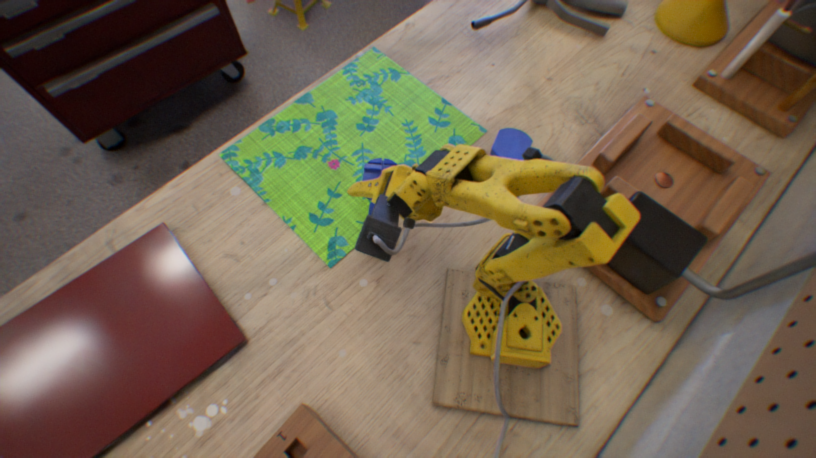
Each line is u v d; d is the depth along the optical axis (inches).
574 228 11.26
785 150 24.67
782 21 22.25
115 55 55.12
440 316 20.34
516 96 26.30
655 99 26.27
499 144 23.69
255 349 19.62
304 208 22.72
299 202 22.88
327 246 21.78
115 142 66.43
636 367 19.39
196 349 19.06
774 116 24.65
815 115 25.81
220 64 67.39
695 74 27.20
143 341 19.20
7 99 72.61
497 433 18.18
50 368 18.67
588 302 20.68
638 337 19.97
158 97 64.26
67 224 62.48
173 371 18.65
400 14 82.43
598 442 18.05
